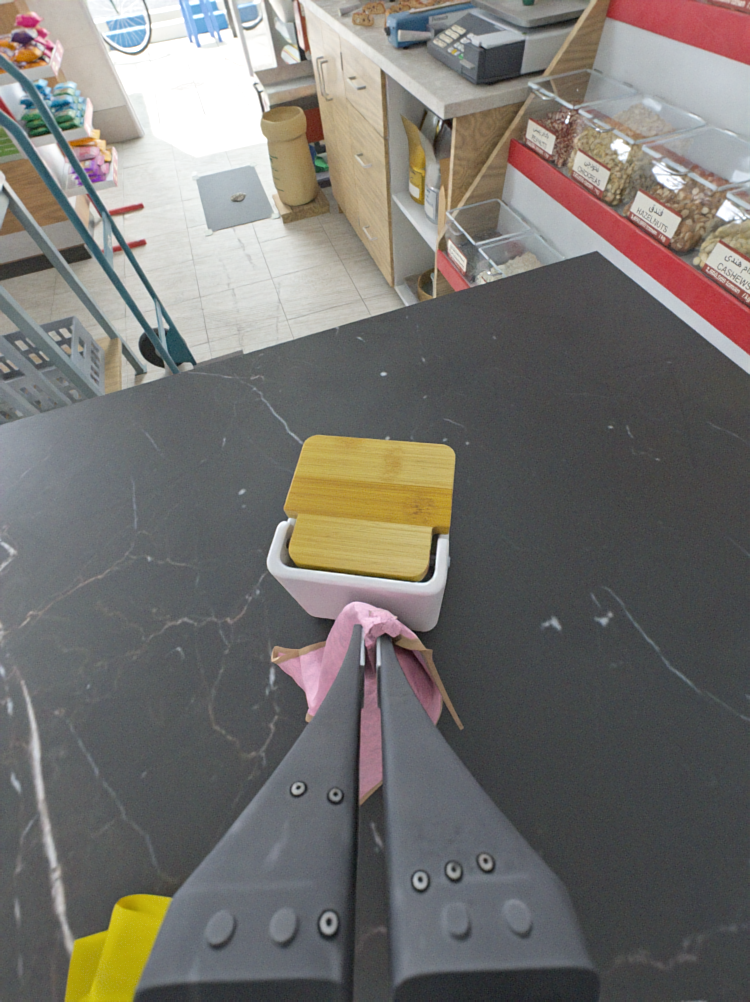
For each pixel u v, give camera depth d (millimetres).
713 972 217
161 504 396
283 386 468
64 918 247
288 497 265
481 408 431
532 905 69
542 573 335
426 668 185
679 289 736
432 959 62
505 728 281
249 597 342
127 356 1795
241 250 2367
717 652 296
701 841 244
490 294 528
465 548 351
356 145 1726
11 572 370
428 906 69
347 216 2262
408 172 1529
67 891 253
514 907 68
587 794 260
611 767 266
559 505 366
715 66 737
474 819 83
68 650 330
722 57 723
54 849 264
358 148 1714
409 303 1829
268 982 60
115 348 1680
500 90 984
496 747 276
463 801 87
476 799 88
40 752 294
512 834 81
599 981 63
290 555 244
